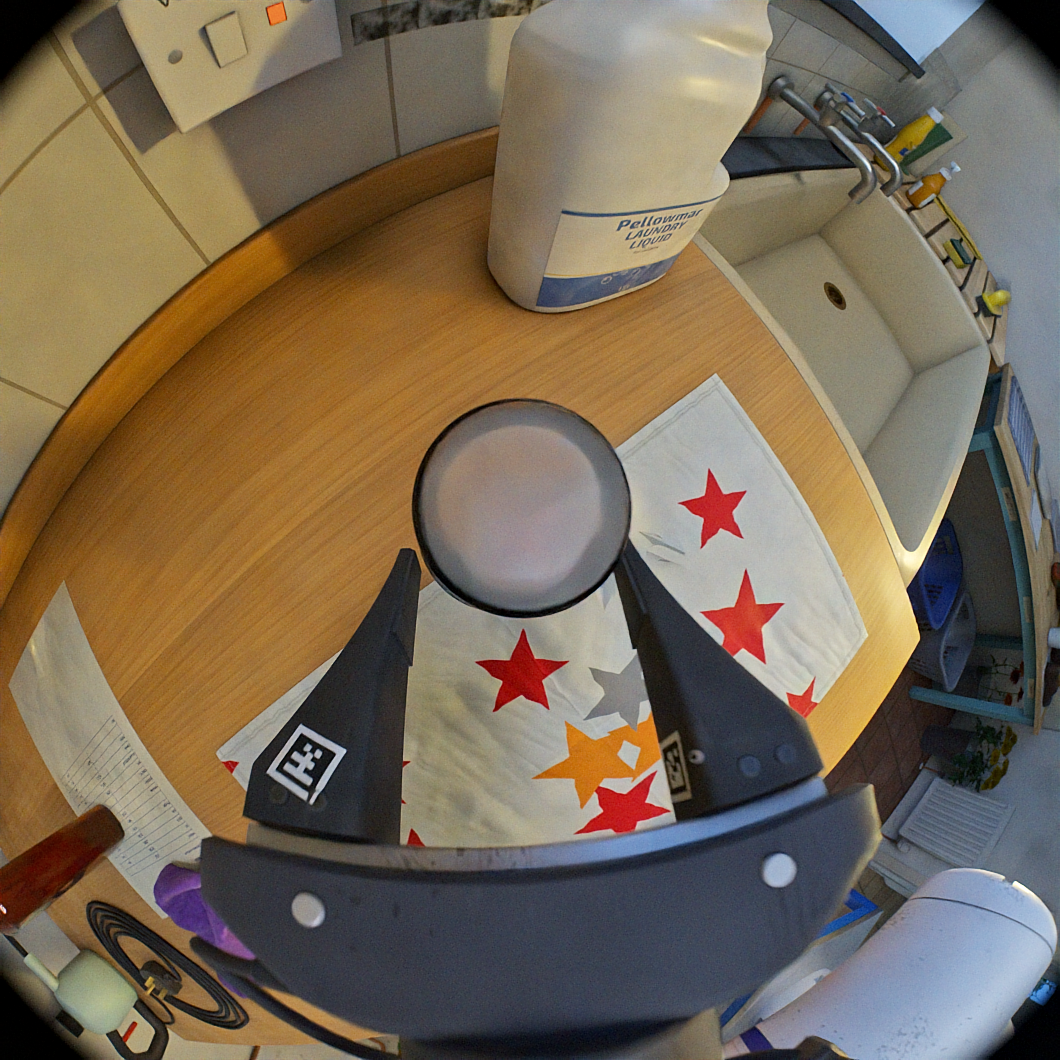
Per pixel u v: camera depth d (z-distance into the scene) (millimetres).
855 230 555
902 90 227
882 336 641
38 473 145
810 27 125
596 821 231
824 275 624
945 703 1131
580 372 255
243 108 93
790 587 266
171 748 189
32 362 98
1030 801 591
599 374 257
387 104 148
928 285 485
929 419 462
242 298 215
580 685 236
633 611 105
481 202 257
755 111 289
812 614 268
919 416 500
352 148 168
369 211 226
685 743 71
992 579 1047
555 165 129
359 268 238
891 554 291
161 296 160
